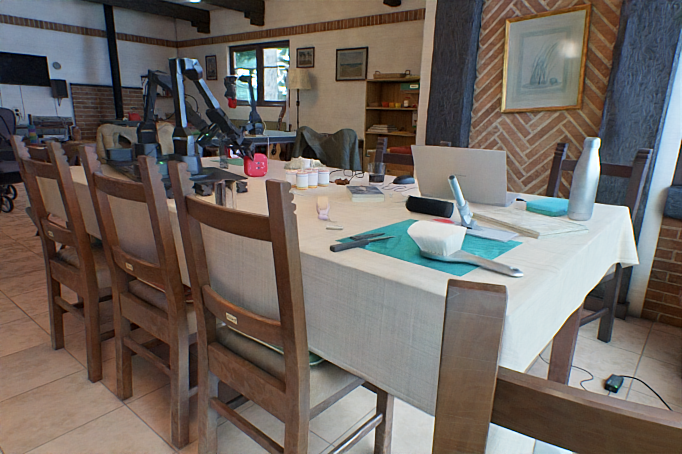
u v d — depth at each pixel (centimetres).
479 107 290.4
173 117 810.1
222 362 121.7
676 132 223.1
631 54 223.5
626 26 222.3
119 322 160.5
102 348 202.2
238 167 244.5
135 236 159.7
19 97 652.3
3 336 210.6
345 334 99.8
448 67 287.4
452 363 38.2
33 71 651.6
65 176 155.1
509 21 267.5
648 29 217.8
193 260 117.0
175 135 177.3
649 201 235.4
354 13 557.0
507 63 273.3
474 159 151.8
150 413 160.6
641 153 199.9
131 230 160.9
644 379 190.8
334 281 98.9
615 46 227.4
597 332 230.7
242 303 123.9
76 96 702.8
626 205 203.8
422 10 496.8
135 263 138.4
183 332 136.8
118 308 159.6
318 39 601.6
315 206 152.0
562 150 227.6
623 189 236.3
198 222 115.4
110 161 214.3
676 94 220.5
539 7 257.6
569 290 109.2
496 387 38.7
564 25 250.2
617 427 34.7
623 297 246.0
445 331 37.3
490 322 35.8
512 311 74.9
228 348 124.7
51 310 196.6
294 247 90.2
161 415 159.7
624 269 243.4
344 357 101.4
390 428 139.0
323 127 625.0
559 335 174.6
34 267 298.0
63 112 698.0
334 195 172.5
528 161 277.2
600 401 35.1
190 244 115.5
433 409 88.0
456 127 291.2
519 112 275.0
